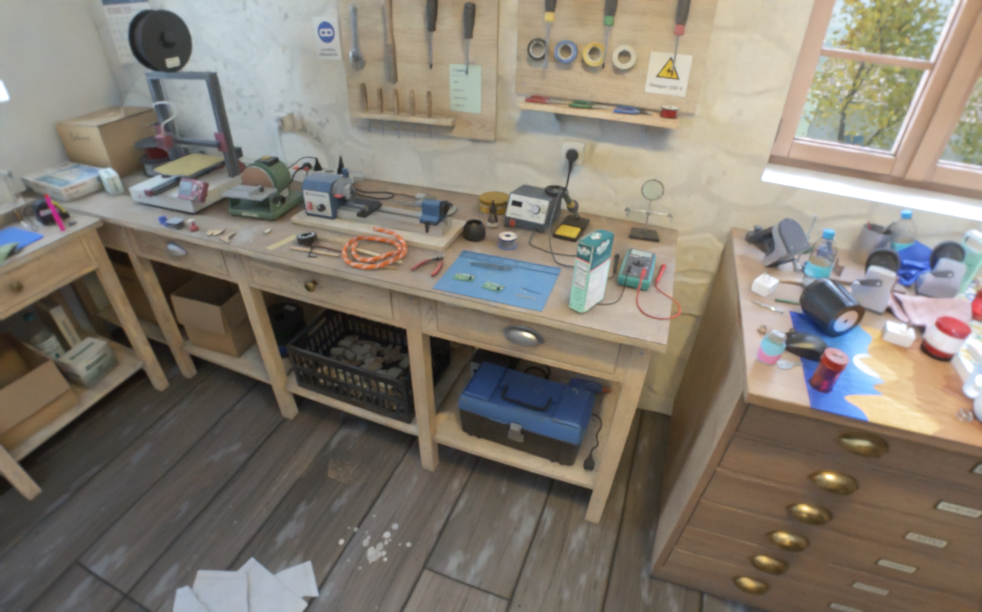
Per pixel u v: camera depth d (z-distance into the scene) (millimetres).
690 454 1222
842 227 1292
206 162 1658
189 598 1261
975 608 953
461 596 1317
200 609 1234
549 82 1374
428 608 1286
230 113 1876
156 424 1804
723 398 1018
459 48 1410
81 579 1290
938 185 1294
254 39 1660
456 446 1576
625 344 1101
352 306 1361
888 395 819
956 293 1045
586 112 1306
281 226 1474
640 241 1412
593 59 1295
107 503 1505
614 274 1250
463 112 1519
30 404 1485
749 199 1358
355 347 1905
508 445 1558
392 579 1353
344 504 1558
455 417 1672
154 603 1253
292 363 1709
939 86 1155
